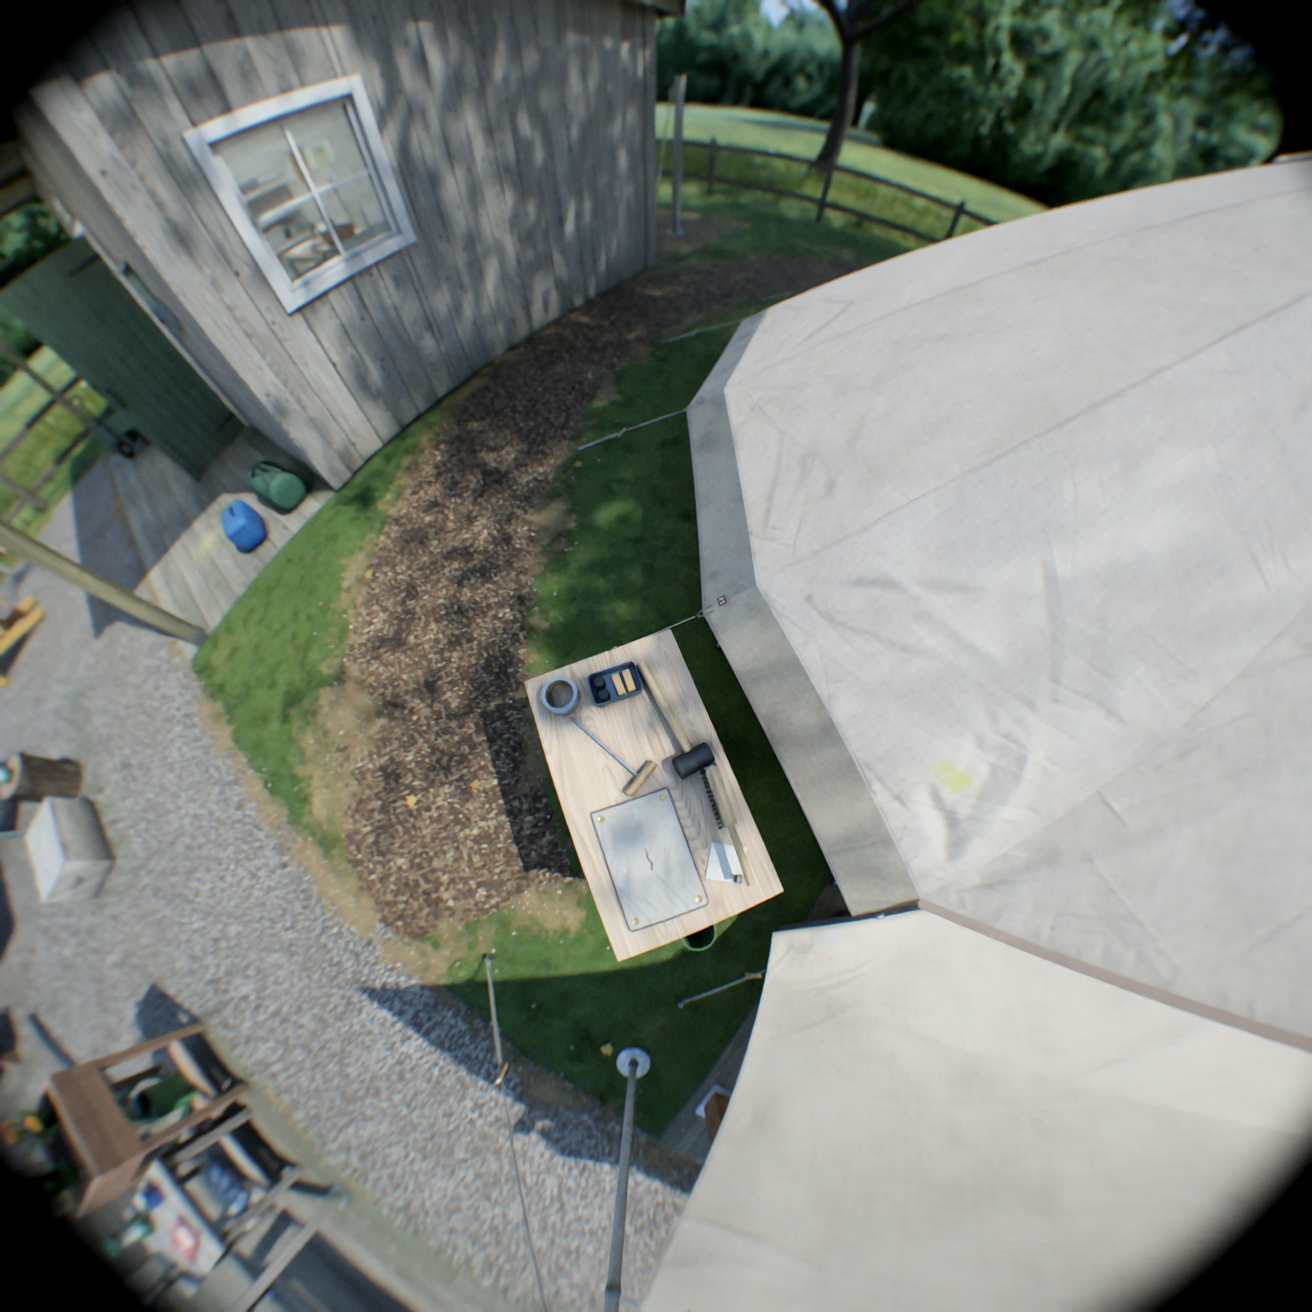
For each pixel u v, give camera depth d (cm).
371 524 224.7
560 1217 88.8
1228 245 46.0
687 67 2472.8
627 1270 77.5
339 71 85.7
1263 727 46.1
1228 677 55.6
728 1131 66.5
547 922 144.3
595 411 262.5
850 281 179.8
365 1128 98.9
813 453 141.8
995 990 69.2
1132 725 71.1
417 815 159.7
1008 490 93.9
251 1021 112.0
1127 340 70.9
